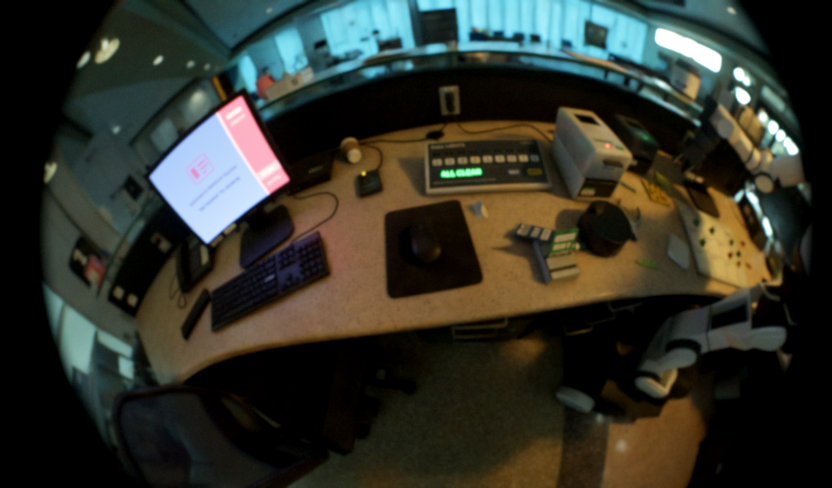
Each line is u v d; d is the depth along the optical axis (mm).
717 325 185
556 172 567
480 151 560
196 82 4909
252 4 2232
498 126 761
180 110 5175
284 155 763
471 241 460
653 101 471
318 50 5629
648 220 413
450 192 546
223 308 400
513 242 448
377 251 482
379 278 439
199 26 1346
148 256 493
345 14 5100
